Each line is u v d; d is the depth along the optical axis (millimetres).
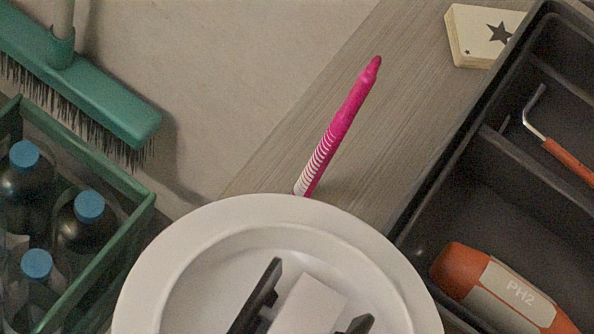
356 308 379
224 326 362
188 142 1252
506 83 495
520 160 480
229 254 376
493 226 498
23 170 1143
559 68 552
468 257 455
